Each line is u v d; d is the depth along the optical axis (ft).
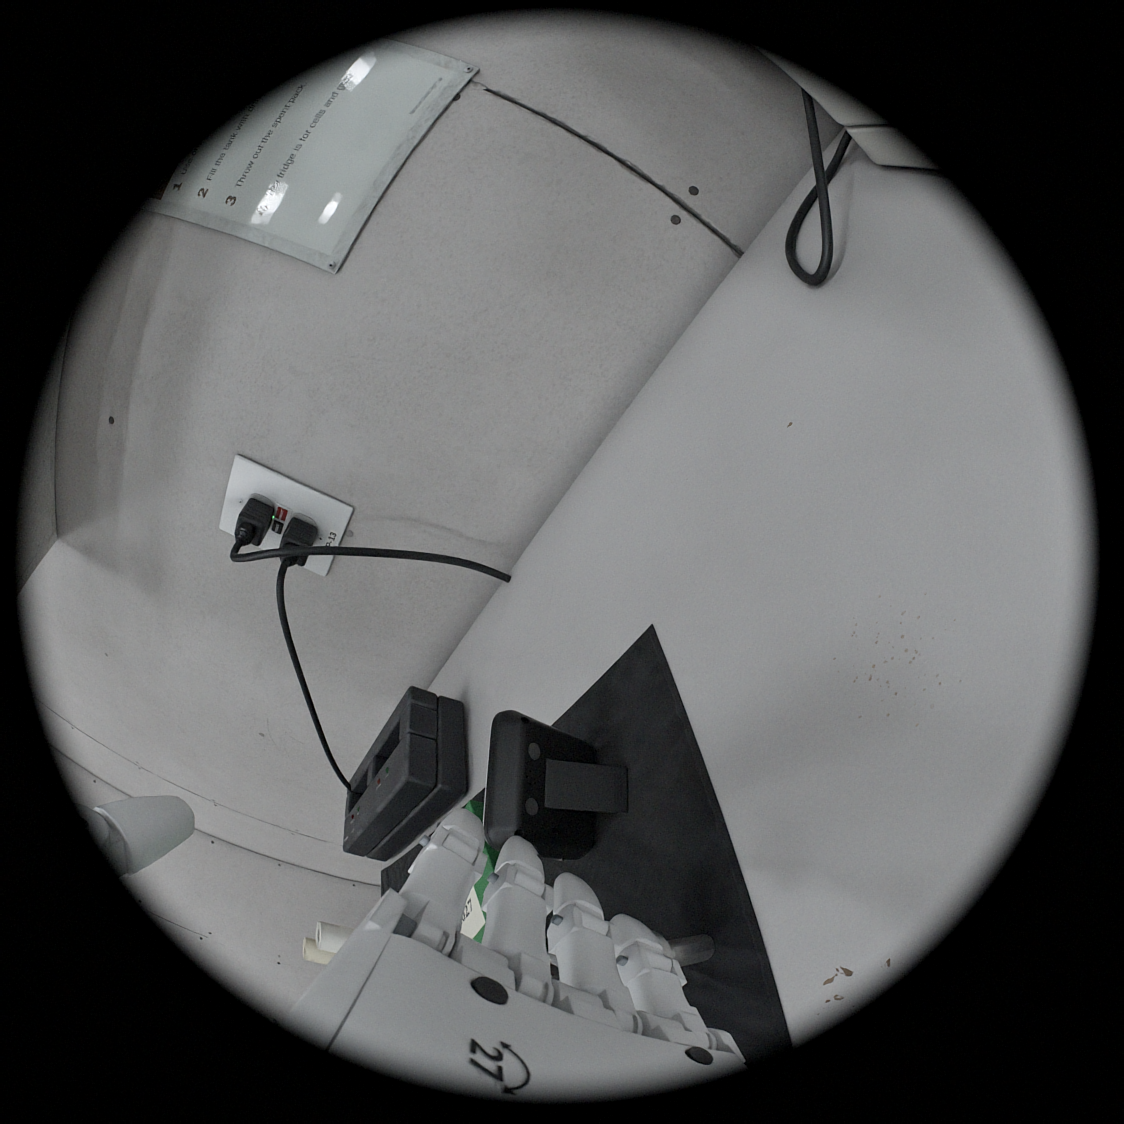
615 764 0.794
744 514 0.770
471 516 1.497
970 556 0.400
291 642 1.282
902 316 0.563
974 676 0.352
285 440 1.249
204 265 0.881
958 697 0.361
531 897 0.316
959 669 0.372
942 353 0.485
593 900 0.375
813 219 0.823
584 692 0.963
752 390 0.856
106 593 1.408
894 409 0.553
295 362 1.125
